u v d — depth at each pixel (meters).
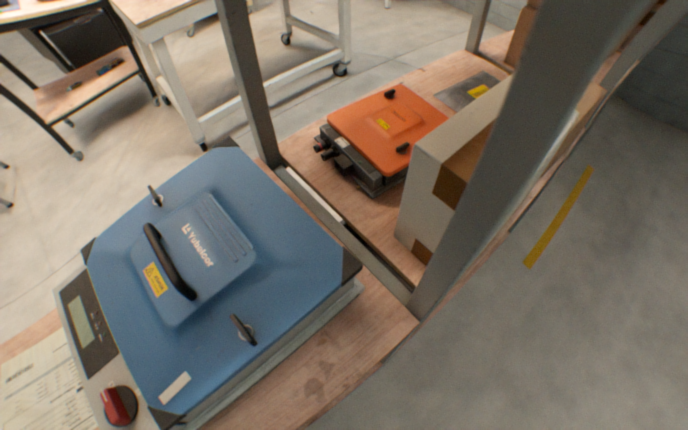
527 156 0.164
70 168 1.631
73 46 1.804
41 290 1.204
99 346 0.347
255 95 0.490
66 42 1.761
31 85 1.510
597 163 1.573
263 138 0.572
